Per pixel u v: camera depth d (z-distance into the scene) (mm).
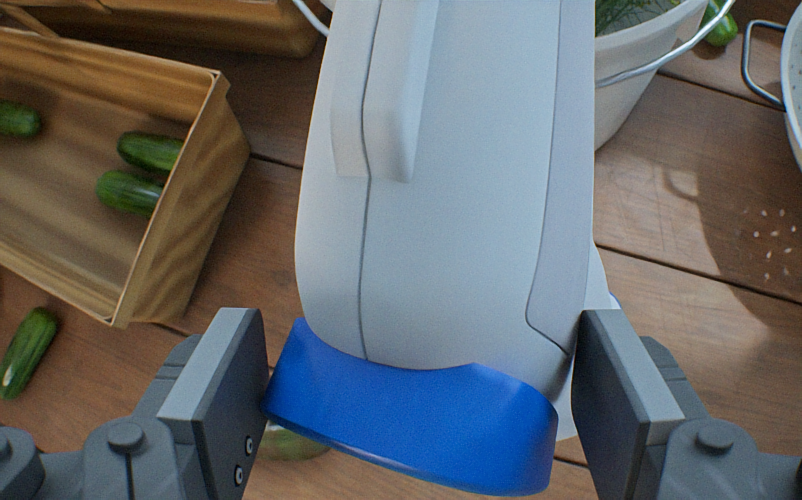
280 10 464
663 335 467
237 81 578
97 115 594
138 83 517
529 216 92
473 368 94
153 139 539
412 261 90
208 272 535
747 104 501
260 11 470
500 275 91
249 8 469
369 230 92
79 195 574
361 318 95
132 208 532
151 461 70
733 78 508
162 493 65
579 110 100
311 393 100
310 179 100
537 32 90
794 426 431
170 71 470
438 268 89
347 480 476
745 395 445
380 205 91
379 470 474
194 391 86
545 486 109
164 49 604
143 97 544
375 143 88
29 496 66
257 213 541
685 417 87
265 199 543
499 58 88
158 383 95
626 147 508
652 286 478
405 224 90
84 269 553
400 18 85
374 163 90
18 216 582
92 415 520
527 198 91
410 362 95
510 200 90
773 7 519
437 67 88
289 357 107
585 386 110
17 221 581
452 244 89
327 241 97
